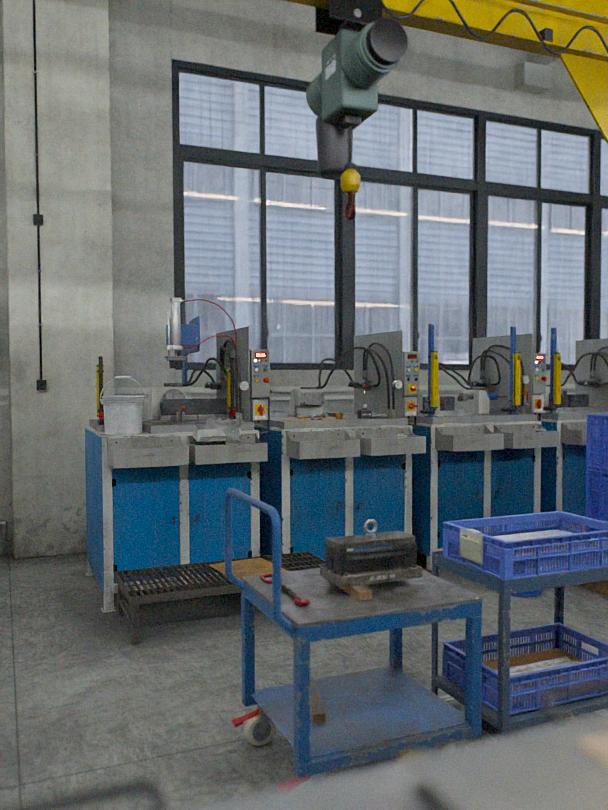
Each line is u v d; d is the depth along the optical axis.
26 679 3.284
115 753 2.634
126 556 4.273
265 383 4.625
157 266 5.985
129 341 5.921
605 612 4.188
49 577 4.964
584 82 2.915
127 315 5.907
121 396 4.232
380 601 2.384
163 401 4.664
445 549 2.932
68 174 5.512
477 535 2.722
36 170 5.407
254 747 2.673
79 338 5.589
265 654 3.571
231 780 2.455
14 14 5.325
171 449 4.121
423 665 3.428
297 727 2.190
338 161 2.581
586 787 0.748
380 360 5.127
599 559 2.765
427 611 2.343
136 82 5.863
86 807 2.303
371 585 2.568
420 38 6.849
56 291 5.511
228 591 3.875
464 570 2.758
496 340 5.801
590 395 6.368
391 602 2.373
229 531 2.617
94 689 3.176
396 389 5.080
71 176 5.521
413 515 5.274
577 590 4.620
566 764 0.793
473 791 0.742
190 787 2.414
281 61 6.329
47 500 5.545
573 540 2.712
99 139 5.589
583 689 0.950
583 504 5.602
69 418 5.583
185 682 3.246
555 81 7.475
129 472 4.261
